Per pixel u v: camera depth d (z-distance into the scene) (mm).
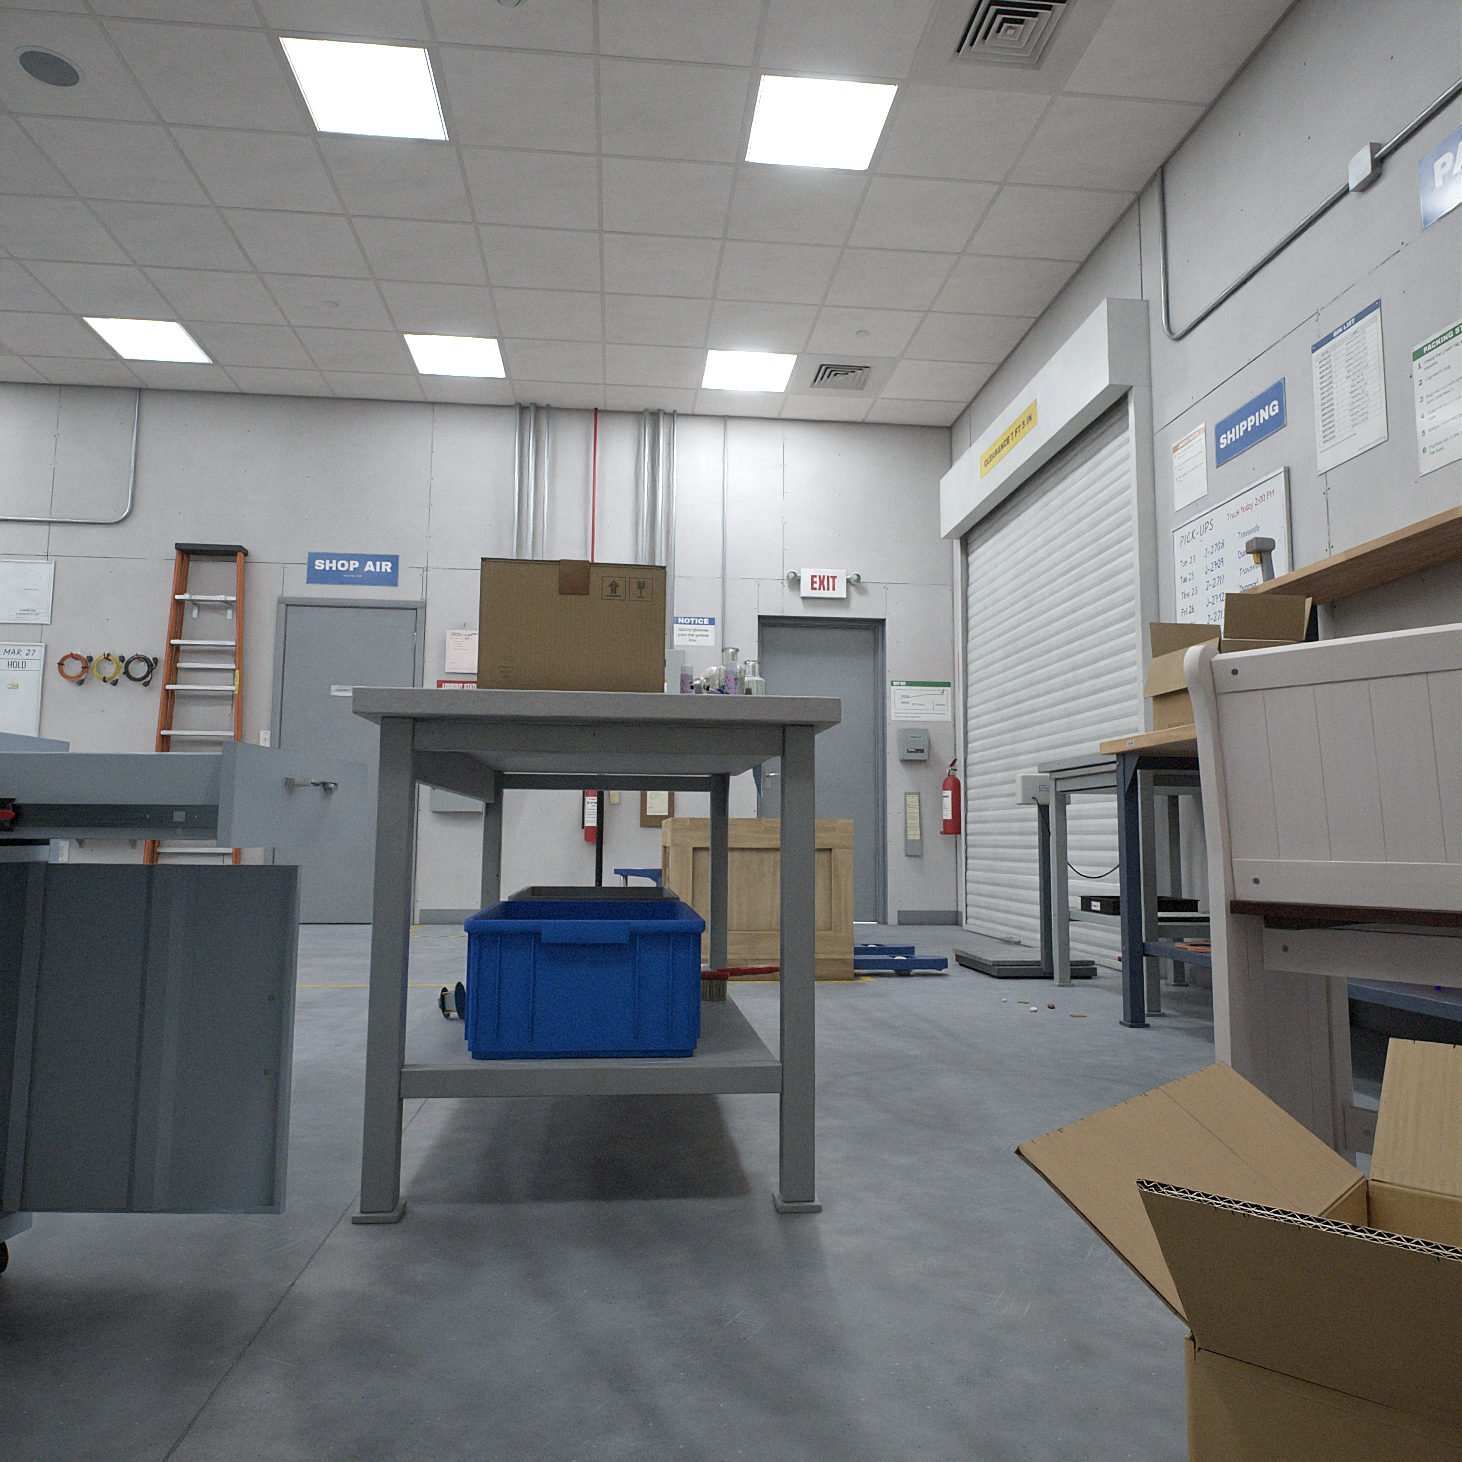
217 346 6687
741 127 4585
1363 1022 3429
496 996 1733
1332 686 1480
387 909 1676
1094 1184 766
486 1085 1671
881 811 7629
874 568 7713
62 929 1472
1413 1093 1018
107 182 5013
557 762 2706
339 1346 1228
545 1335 1260
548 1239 1561
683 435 7675
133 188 5058
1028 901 6046
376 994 1662
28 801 1134
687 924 1769
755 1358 1208
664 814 7358
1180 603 4578
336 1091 2454
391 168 4891
